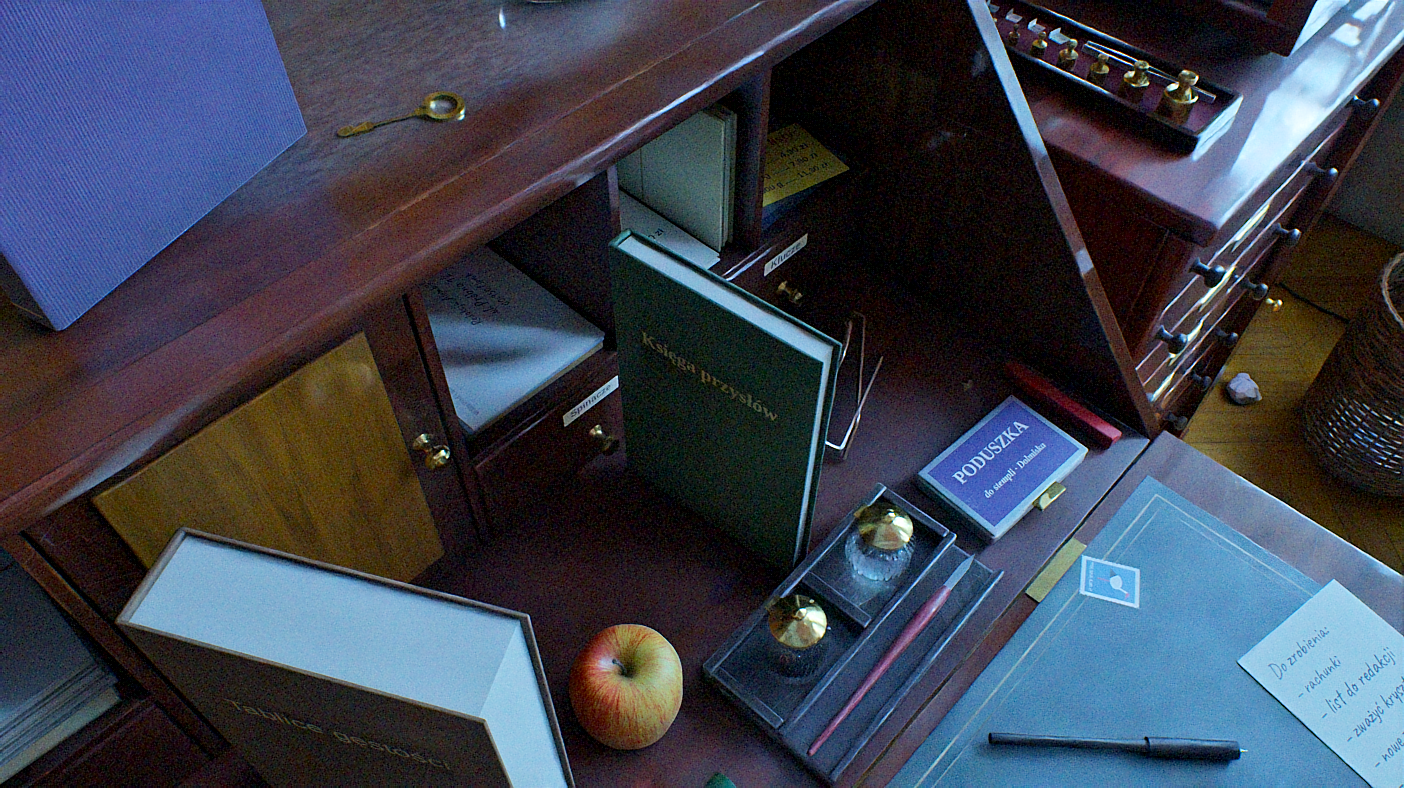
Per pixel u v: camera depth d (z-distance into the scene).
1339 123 1.102
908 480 0.748
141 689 0.546
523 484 0.702
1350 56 0.846
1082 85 0.795
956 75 0.709
